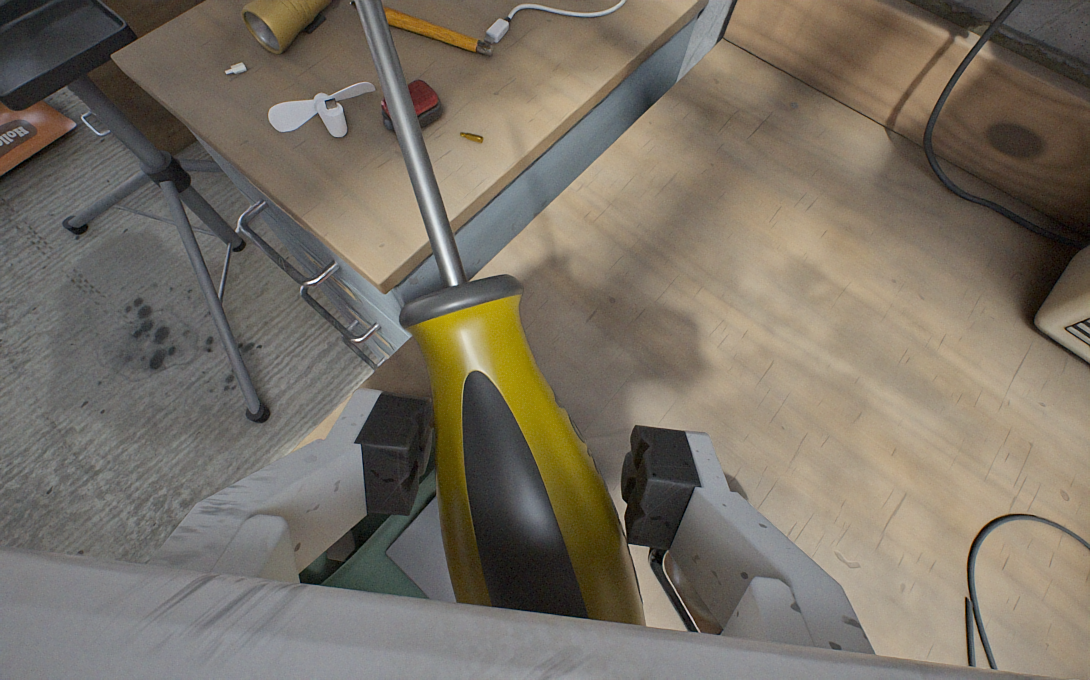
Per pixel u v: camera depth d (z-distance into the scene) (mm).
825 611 67
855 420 346
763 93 465
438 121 405
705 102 460
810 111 458
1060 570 311
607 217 408
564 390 350
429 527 237
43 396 1253
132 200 1486
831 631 65
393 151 392
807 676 52
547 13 458
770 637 63
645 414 345
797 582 70
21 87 674
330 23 447
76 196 1488
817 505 324
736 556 79
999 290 388
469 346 89
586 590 84
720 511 81
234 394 1264
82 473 1183
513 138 400
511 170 392
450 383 90
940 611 301
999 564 312
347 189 377
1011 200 422
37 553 55
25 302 1351
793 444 339
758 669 52
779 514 321
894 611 301
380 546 235
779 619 65
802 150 439
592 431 340
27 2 752
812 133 447
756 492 326
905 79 413
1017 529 320
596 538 89
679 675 51
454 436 90
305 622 51
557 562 83
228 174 544
